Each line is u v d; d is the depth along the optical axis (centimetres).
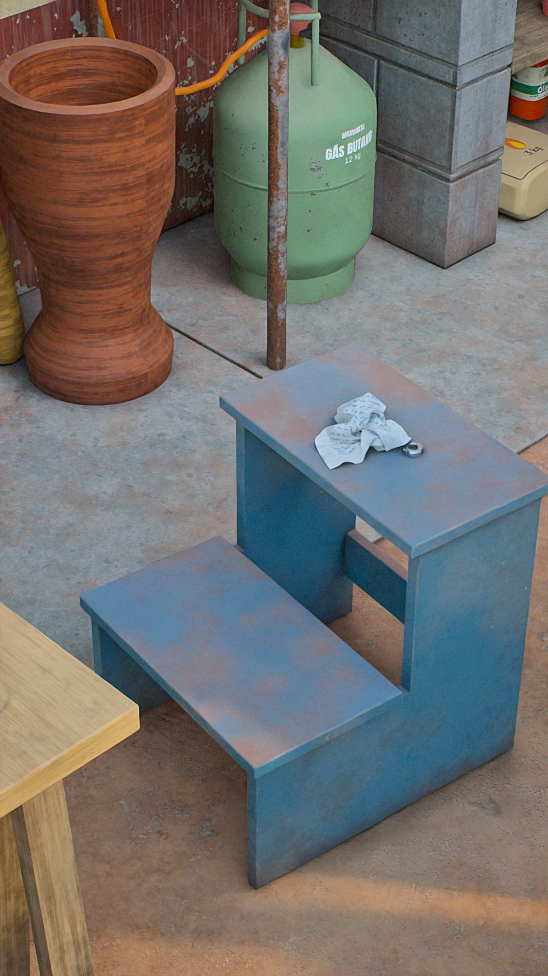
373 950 229.5
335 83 333.8
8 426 319.9
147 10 347.6
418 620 228.7
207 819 247.1
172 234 375.6
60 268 312.3
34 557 290.7
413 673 233.7
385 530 222.6
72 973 171.4
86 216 301.7
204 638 240.4
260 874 234.9
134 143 296.9
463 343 342.7
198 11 357.0
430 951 229.5
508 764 255.8
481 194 362.3
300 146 331.1
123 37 346.2
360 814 242.1
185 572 251.4
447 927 232.6
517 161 378.0
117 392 324.1
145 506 301.6
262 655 237.8
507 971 227.1
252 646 239.2
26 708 152.9
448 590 229.5
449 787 252.2
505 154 380.4
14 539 294.3
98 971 226.6
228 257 368.1
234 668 235.8
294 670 235.6
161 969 226.9
